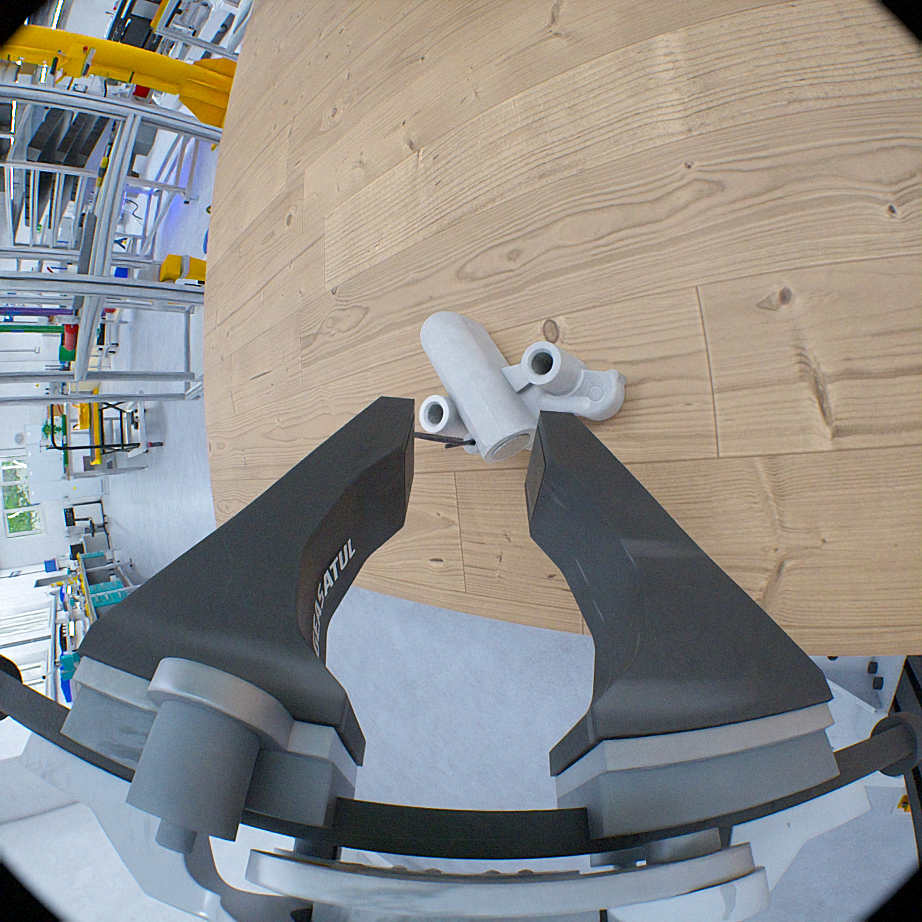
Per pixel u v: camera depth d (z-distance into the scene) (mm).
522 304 145
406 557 191
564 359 114
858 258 77
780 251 91
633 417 124
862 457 82
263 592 57
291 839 1581
